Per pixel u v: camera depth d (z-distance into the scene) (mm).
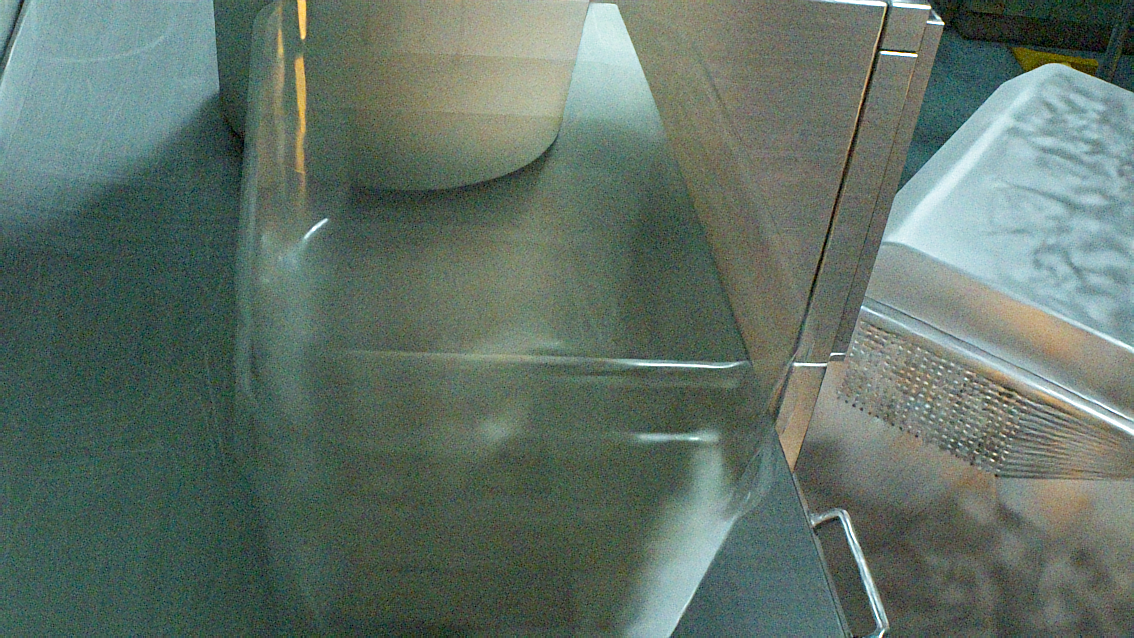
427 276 522
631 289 521
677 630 399
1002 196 1857
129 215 545
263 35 539
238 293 510
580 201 564
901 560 1958
